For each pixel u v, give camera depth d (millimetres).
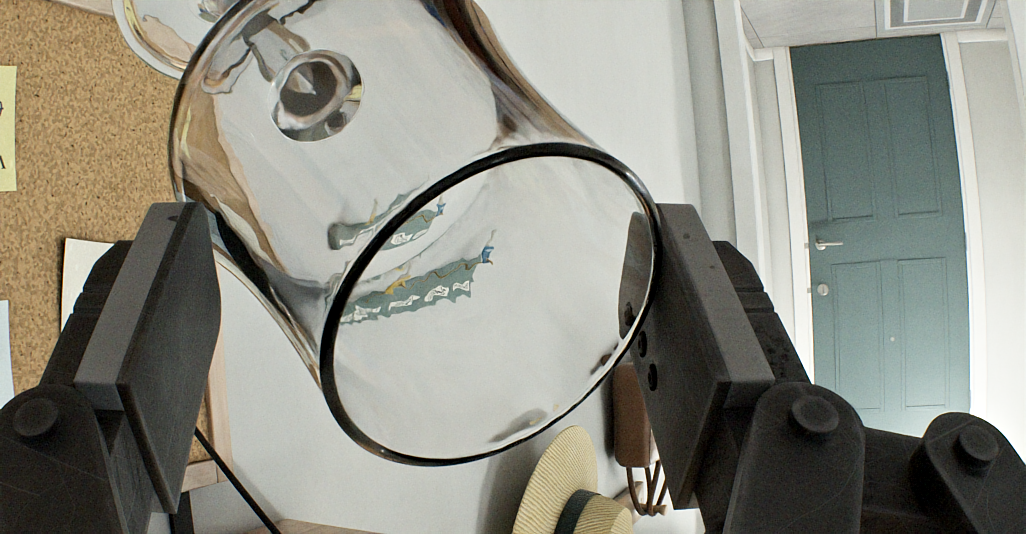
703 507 88
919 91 3563
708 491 87
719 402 83
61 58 529
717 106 2448
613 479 1608
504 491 1173
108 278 94
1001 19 3210
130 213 594
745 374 82
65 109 534
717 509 84
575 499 1189
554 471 1165
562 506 1175
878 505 73
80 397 71
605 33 1736
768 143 3913
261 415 734
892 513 72
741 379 81
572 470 1220
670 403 97
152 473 83
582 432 1275
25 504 60
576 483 1227
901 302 3611
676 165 2223
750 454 72
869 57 3673
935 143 3530
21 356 491
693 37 2480
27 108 502
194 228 100
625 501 1613
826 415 74
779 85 3872
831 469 70
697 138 2478
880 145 3660
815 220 3810
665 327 100
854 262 3722
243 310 723
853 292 3723
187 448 94
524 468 1239
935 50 3517
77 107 545
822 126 3786
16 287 491
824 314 3787
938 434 74
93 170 560
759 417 76
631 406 1535
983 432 72
